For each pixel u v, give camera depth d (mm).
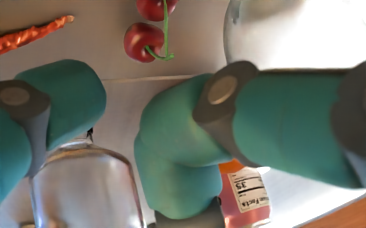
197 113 62
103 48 195
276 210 625
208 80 67
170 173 72
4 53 169
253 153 52
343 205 442
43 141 64
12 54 172
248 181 280
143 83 243
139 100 263
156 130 70
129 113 277
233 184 277
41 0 147
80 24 171
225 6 192
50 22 162
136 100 262
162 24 192
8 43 154
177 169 72
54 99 65
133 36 172
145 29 170
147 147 74
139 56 179
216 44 225
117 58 208
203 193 73
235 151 61
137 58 181
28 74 66
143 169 76
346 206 429
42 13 154
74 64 76
